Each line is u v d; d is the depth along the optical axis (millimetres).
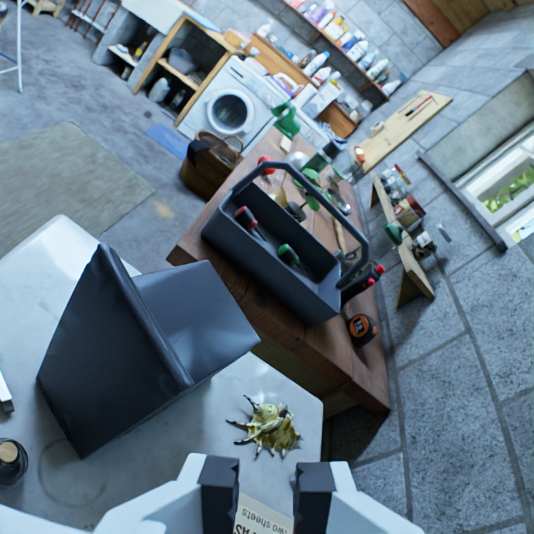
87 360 239
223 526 80
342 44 2469
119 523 58
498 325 667
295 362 803
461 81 1638
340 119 2931
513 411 529
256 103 2552
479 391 619
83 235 476
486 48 1627
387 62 2537
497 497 458
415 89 2293
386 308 1054
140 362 200
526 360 563
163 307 236
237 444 473
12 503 243
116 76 2622
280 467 501
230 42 2289
